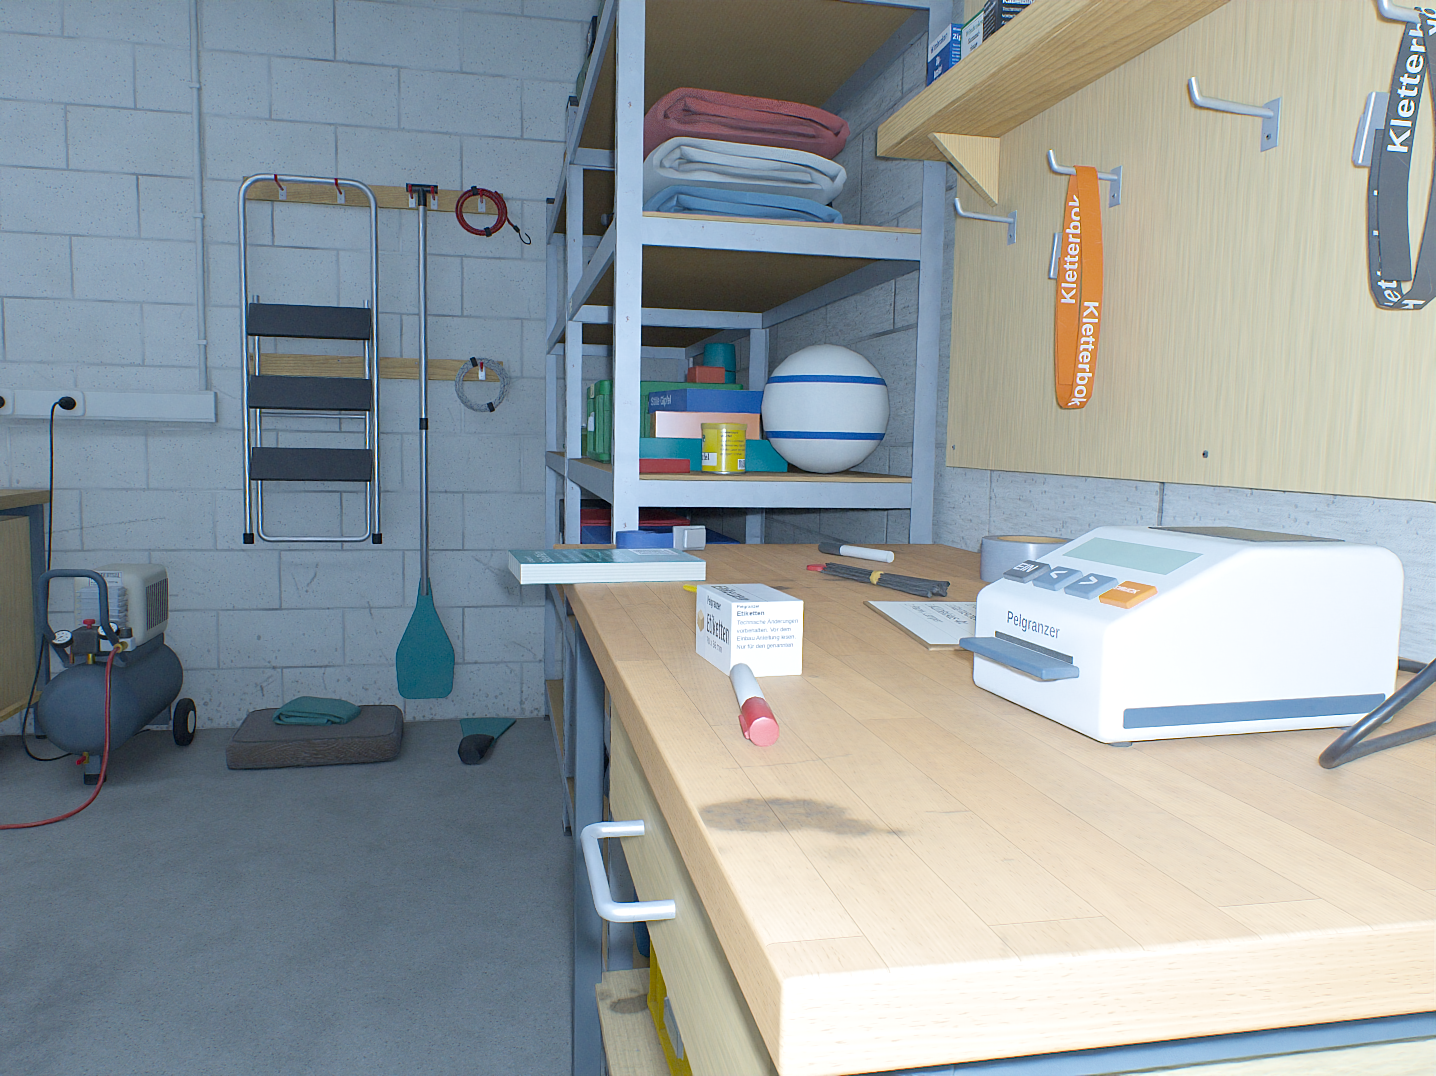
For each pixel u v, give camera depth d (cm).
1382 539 84.2
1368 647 57.7
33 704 339.1
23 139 328.1
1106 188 118.7
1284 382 92.0
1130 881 38.1
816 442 169.0
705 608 74.4
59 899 225.5
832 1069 31.1
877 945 32.8
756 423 183.1
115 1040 174.1
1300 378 90.1
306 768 316.2
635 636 82.9
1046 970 32.3
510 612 373.3
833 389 166.8
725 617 69.9
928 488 165.4
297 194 343.8
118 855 249.3
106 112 332.1
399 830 268.5
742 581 116.2
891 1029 31.4
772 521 269.5
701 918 48.9
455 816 279.1
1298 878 38.6
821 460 171.6
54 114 329.2
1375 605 57.5
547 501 370.5
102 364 338.9
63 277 334.1
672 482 157.3
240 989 190.8
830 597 105.6
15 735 343.8
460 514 366.4
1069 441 126.4
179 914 219.7
